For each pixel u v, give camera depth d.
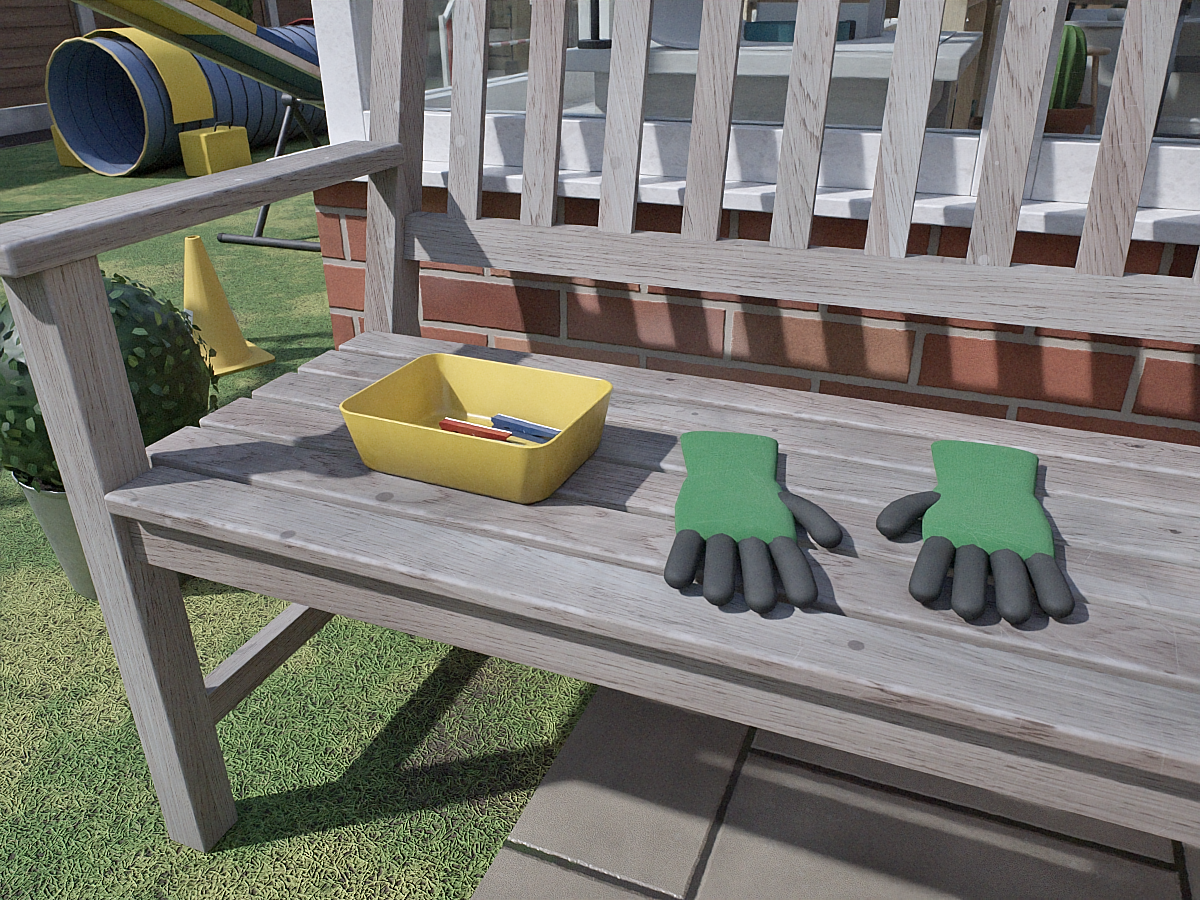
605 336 1.230
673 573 0.632
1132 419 1.023
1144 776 0.535
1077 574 0.658
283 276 2.908
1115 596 0.635
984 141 0.983
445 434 0.739
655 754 1.090
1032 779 0.564
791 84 0.931
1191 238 0.897
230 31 2.556
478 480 0.753
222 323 2.176
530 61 1.027
